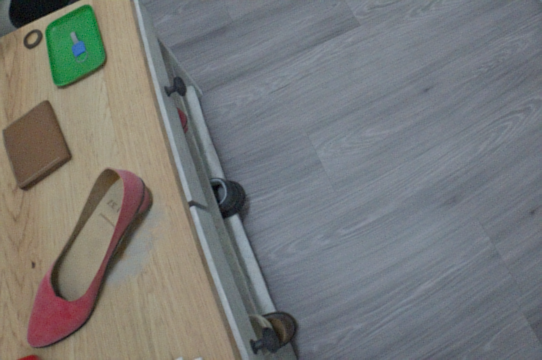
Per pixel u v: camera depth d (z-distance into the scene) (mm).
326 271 838
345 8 1231
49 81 631
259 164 995
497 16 1158
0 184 534
